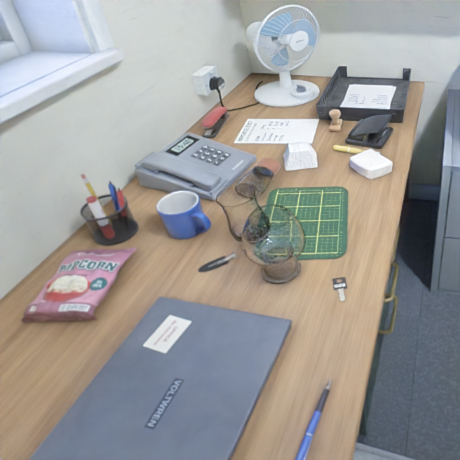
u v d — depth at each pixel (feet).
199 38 4.512
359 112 4.487
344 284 2.654
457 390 3.972
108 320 2.411
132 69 3.564
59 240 2.948
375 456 2.458
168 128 4.107
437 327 4.583
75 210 3.073
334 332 2.360
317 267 2.786
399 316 4.716
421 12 5.074
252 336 2.254
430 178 6.377
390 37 5.290
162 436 1.811
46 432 1.879
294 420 1.943
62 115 2.916
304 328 2.382
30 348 2.246
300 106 4.874
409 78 5.131
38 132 2.742
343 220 3.183
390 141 4.202
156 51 3.848
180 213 2.866
